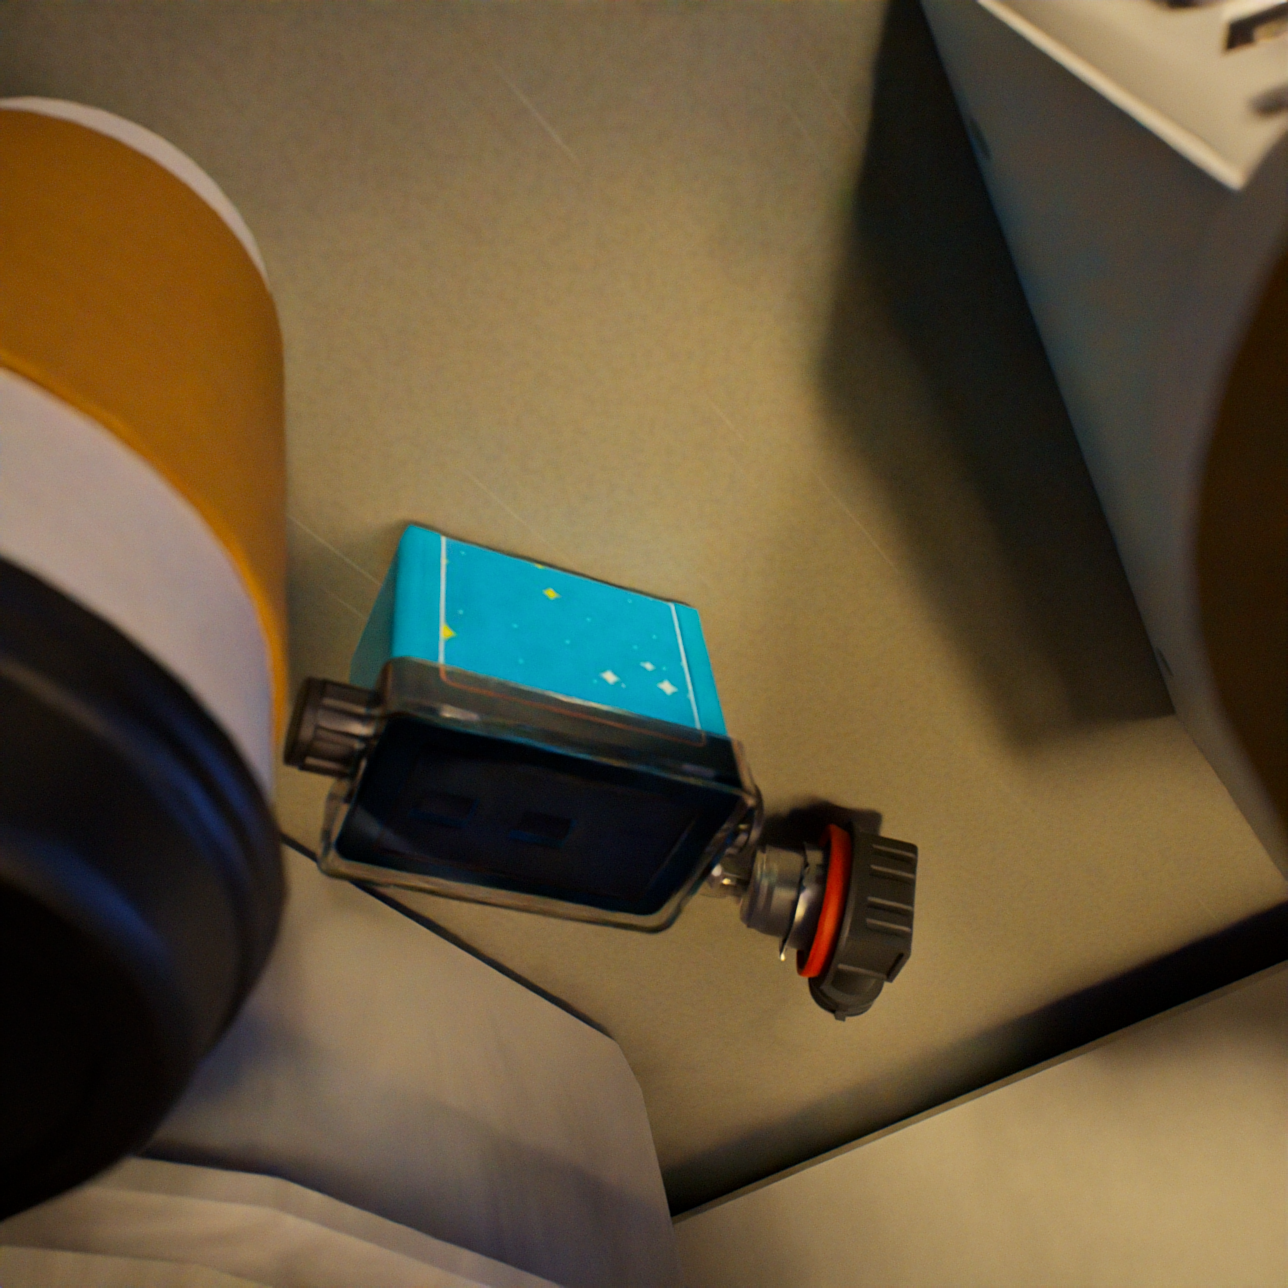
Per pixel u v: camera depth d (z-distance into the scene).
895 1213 0.279
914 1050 0.298
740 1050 0.287
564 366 0.162
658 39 0.137
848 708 0.213
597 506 0.178
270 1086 0.176
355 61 0.134
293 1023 0.187
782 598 0.195
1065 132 0.106
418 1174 0.191
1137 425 0.136
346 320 0.154
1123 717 0.224
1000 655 0.209
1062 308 0.144
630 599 0.184
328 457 0.167
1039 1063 0.285
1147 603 0.193
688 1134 0.312
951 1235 0.269
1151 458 0.137
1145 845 0.252
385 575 0.182
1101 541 0.195
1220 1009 0.265
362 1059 0.195
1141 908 0.268
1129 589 0.203
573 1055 0.250
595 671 0.167
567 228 0.150
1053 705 0.220
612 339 0.161
